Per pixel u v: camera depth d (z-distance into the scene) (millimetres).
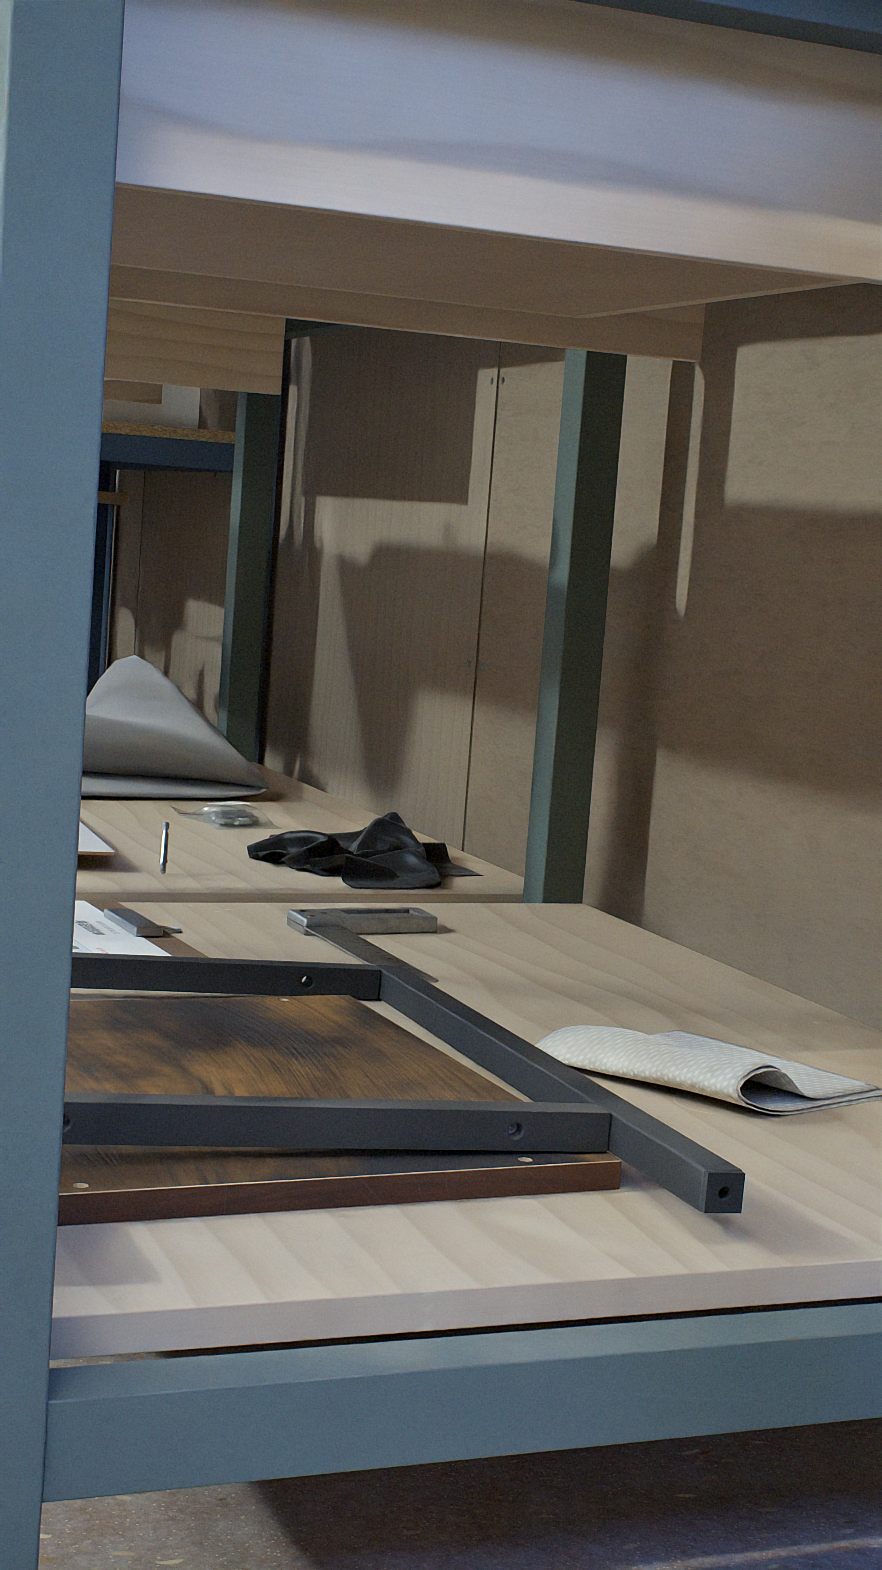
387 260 1138
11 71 748
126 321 2160
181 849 2031
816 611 1678
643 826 1930
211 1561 1105
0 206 754
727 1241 1010
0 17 760
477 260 1109
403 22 840
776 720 1728
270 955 1579
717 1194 984
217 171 821
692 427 1865
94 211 765
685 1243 1003
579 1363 905
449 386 2366
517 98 862
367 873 1925
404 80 844
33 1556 823
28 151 754
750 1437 1308
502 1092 1187
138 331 2165
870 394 1617
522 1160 1068
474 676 2285
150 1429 838
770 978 1727
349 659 2634
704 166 895
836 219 921
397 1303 912
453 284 1230
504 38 856
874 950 1595
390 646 2509
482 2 851
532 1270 951
